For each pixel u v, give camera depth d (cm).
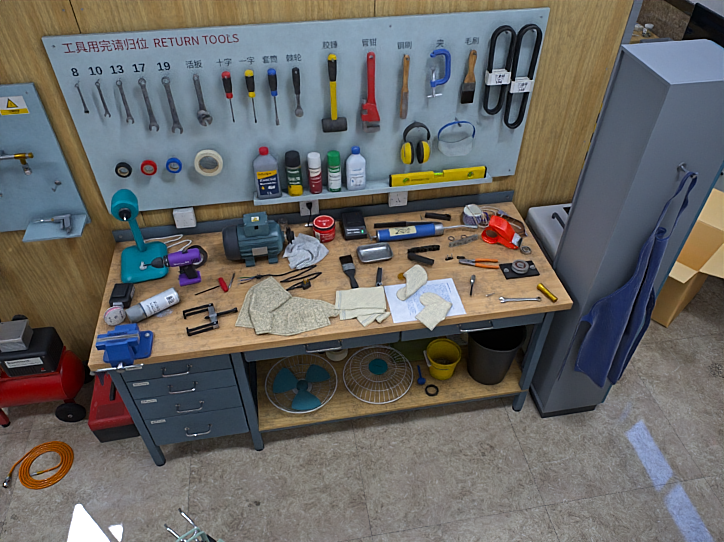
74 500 258.7
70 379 274.4
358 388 275.0
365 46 216.3
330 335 219.8
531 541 246.4
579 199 228.5
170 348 213.6
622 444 280.5
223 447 278.3
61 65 202.1
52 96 211.0
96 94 211.2
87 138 222.2
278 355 229.6
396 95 232.4
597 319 234.9
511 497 260.6
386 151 249.8
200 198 249.8
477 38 221.8
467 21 216.5
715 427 287.6
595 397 284.8
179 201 249.0
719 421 290.2
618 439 282.4
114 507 256.4
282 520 252.5
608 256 213.8
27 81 205.9
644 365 315.9
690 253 350.8
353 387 281.2
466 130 249.5
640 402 298.3
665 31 460.4
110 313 217.0
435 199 273.4
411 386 281.8
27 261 259.3
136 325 212.8
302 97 226.0
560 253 250.0
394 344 298.5
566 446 279.5
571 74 242.0
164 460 271.6
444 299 232.5
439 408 295.0
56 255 259.8
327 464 272.0
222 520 252.4
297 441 280.8
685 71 173.1
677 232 211.3
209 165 239.5
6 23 192.0
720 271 300.7
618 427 287.4
